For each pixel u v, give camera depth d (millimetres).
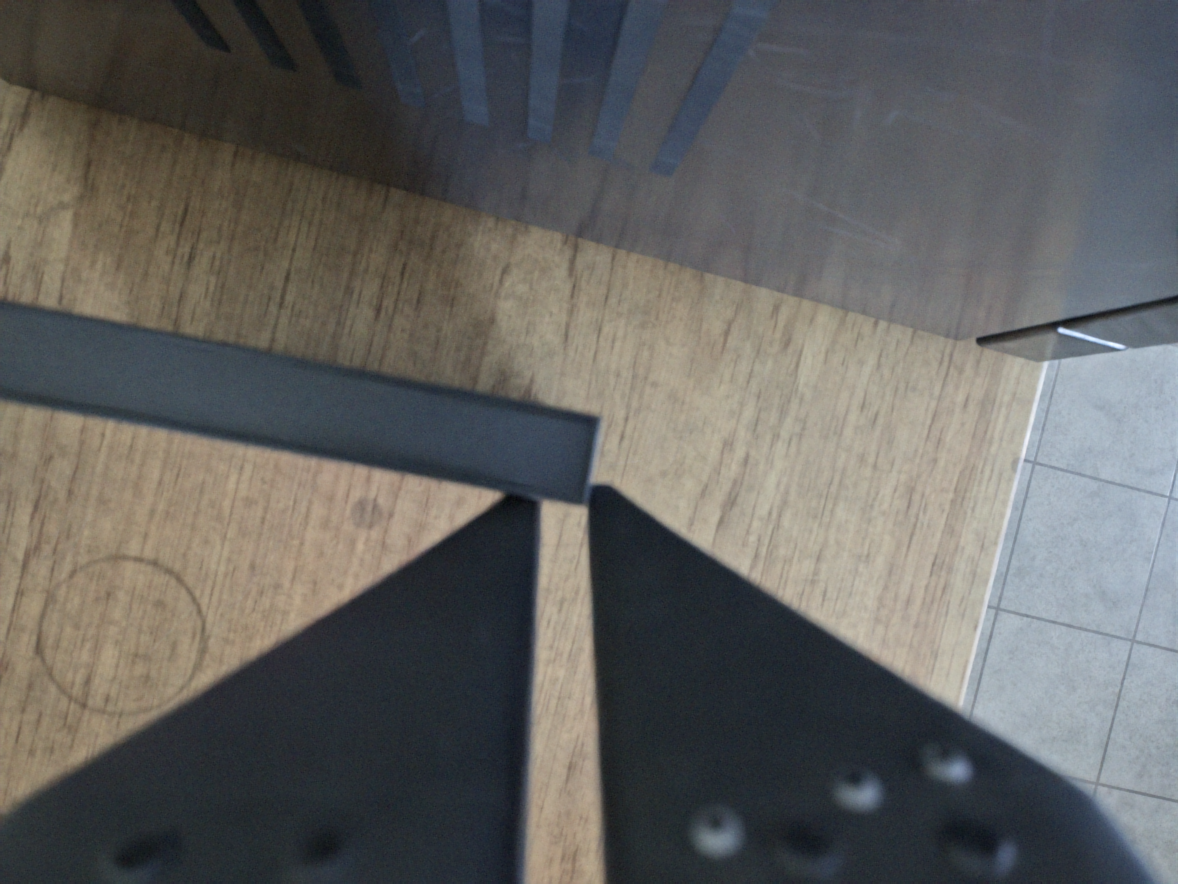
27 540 293
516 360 307
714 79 152
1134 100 127
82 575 295
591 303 308
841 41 131
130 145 291
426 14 155
